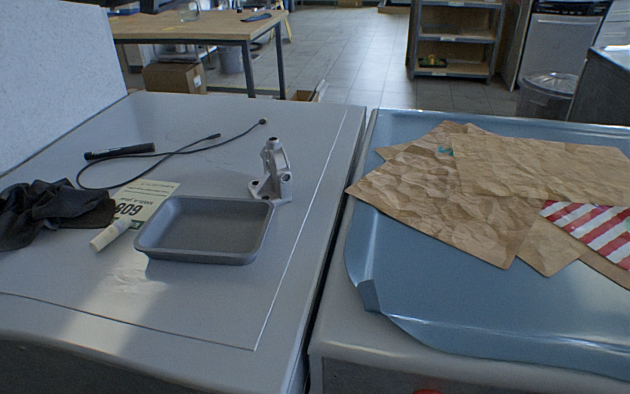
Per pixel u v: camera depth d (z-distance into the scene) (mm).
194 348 418
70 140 855
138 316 452
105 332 434
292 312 456
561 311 446
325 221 596
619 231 556
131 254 540
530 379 380
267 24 2492
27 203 606
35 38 785
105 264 524
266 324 443
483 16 3970
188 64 3047
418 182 680
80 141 844
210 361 405
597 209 602
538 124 859
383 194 645
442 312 453
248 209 597
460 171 703
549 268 502
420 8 3653
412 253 536
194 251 500
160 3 358
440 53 4280
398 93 3773
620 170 699
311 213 613
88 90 953
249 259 504
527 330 426
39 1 787
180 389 408
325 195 654
